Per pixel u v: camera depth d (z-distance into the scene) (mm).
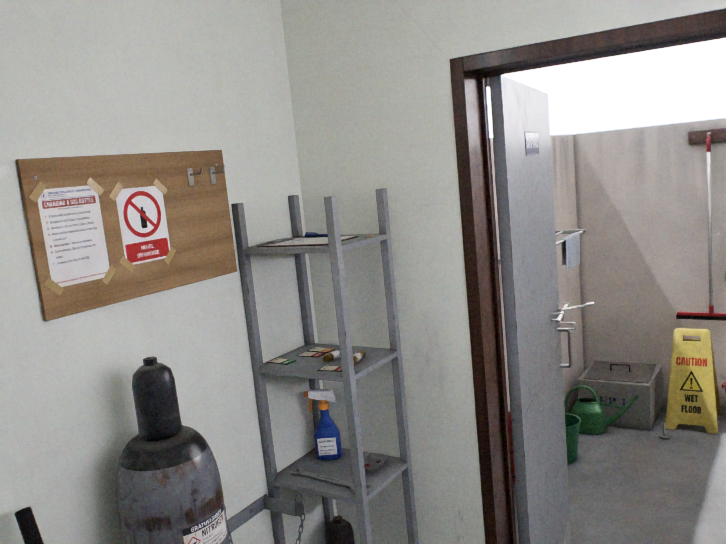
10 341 1396
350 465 2102
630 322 4810
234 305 1944
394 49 1932
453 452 2076
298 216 2144
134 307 1654
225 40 1908
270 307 2075
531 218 2357
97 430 1569
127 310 1637
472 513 2081
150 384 1480
